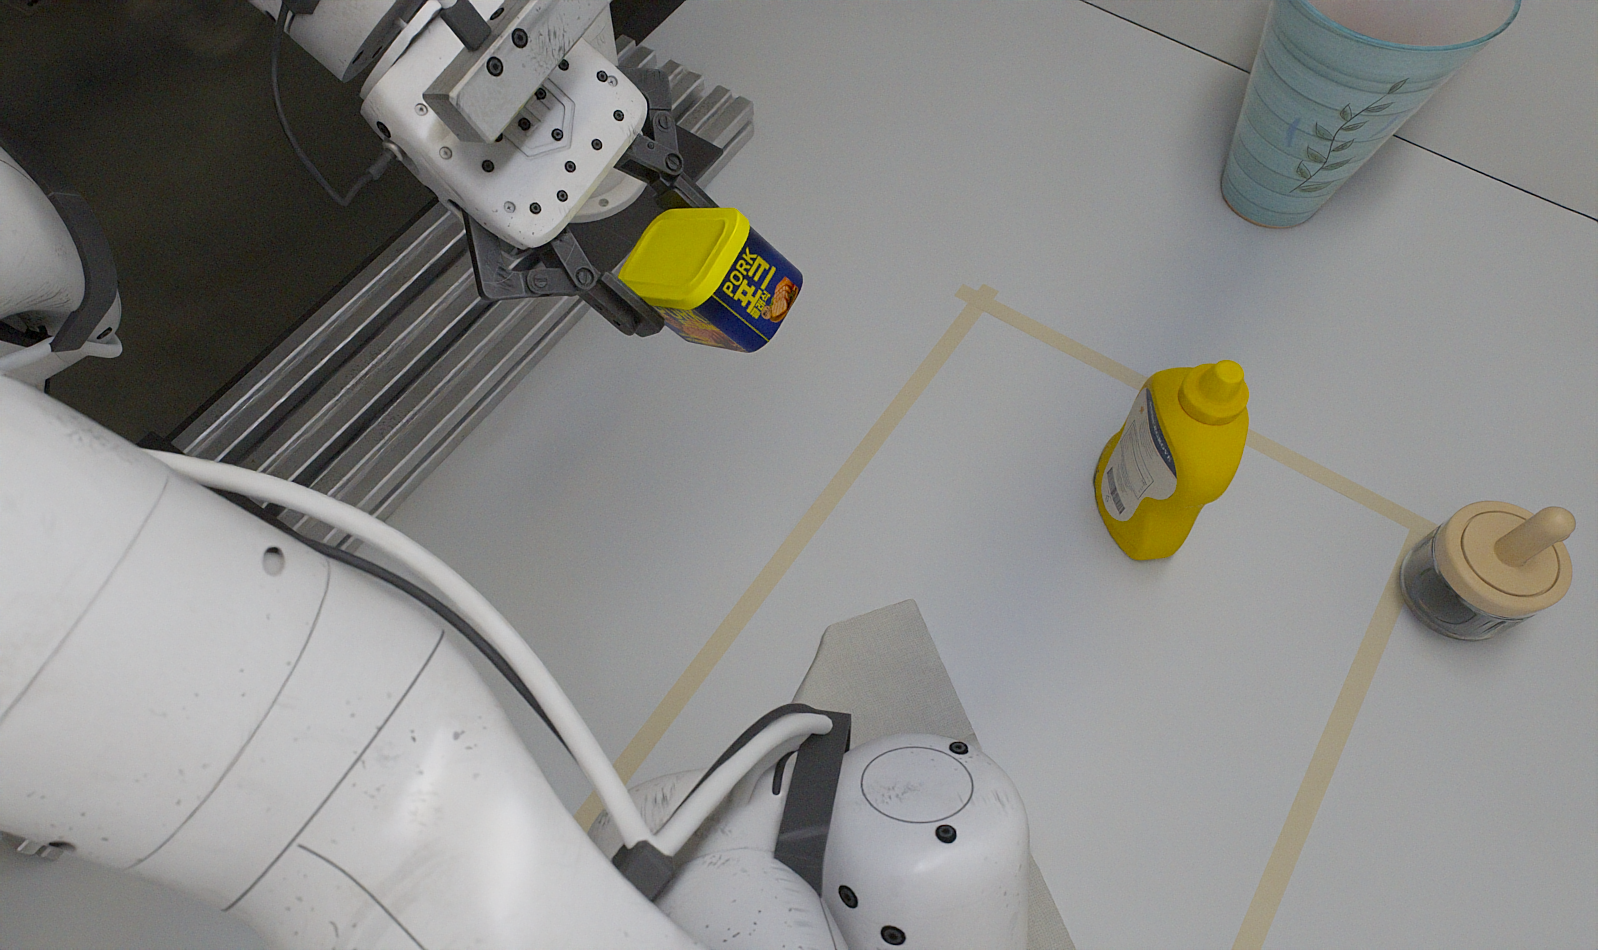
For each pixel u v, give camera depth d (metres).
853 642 0.782
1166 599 0.805
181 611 0.230
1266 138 0.889
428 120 0.485
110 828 0.231
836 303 0.928
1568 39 0.892
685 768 0.739
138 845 0.235
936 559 0.816
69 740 0.218
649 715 0.756
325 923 0.251
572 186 0.513
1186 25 1.067
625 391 0.881
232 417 0.823
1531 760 0.754
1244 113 0.909
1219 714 0.765
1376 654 0.788
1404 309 0.934
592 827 0.375
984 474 0.851
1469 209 0.989
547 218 0.508
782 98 1.040
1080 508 0.839
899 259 0.951
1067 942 0.692
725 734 0.750
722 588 0.801
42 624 0.213
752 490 0.841
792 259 0.949
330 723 0.246
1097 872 0.713
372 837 0.249
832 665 0.752
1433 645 0.792
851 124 1.026
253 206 1.887
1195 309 0.931
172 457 0.288
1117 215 0.979
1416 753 0.755
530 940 0.246
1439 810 0.737
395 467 0.798
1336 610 0.803
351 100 2.010
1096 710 0.764
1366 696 0.773
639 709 0.757
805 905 0.329
